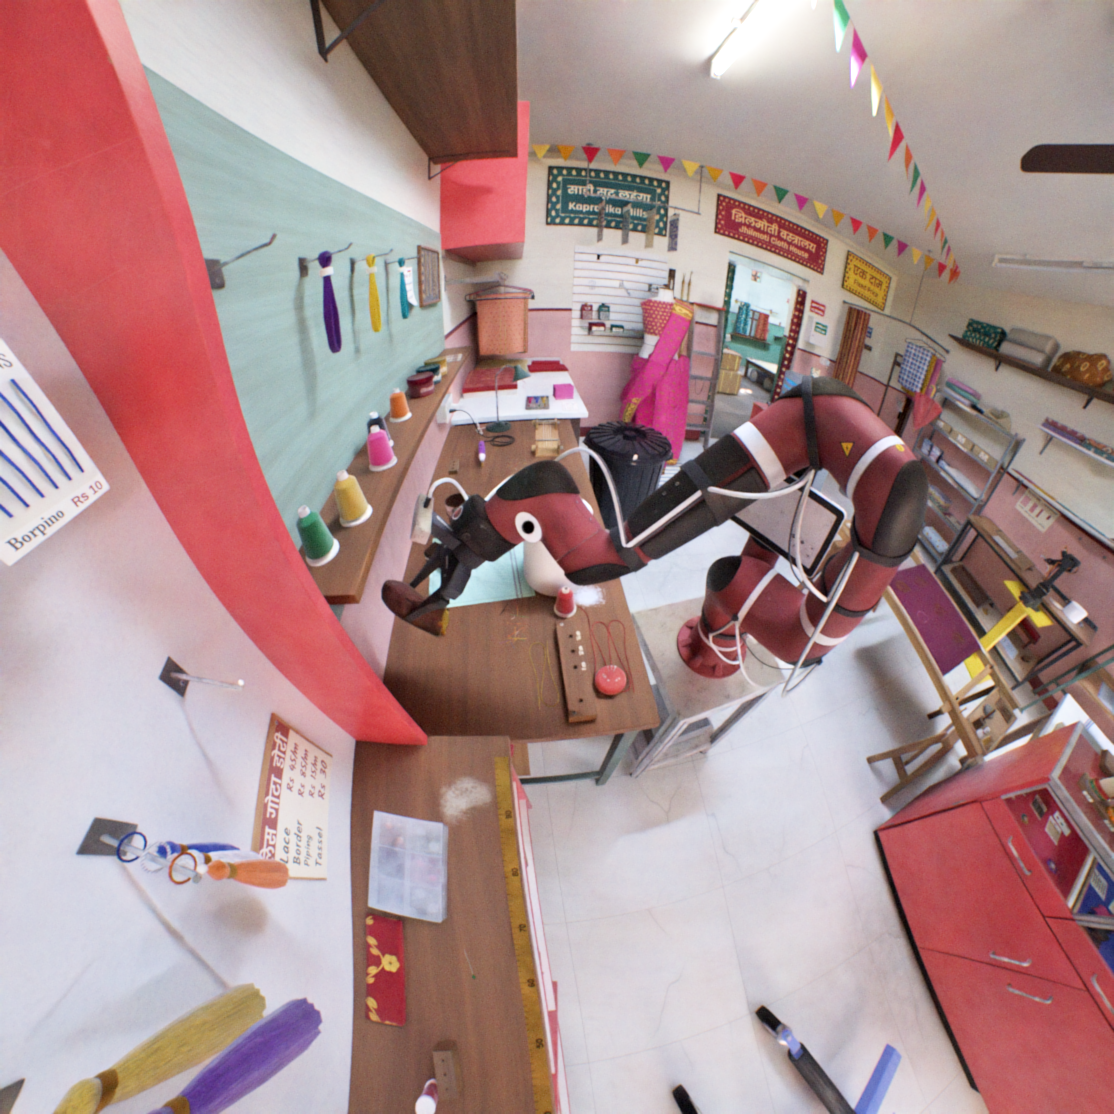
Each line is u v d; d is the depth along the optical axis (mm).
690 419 3329
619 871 975
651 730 1186
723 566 679
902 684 1453
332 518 473
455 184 852
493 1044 163
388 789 456
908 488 236
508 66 256
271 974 113
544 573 882
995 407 1398
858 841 878
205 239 125
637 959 679
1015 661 1185
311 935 186
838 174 862
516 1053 156
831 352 2752
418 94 298
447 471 1366
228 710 226
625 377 2975
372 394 677
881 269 1908
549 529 509
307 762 342
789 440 360
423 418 737
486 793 477
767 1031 386
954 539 1981
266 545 214
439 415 1392
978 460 1580
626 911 843
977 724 667
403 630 831
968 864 399
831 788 1114
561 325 2578
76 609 80
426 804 449
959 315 1434
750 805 1133
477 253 1434
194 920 86
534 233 1956
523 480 503
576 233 1988
